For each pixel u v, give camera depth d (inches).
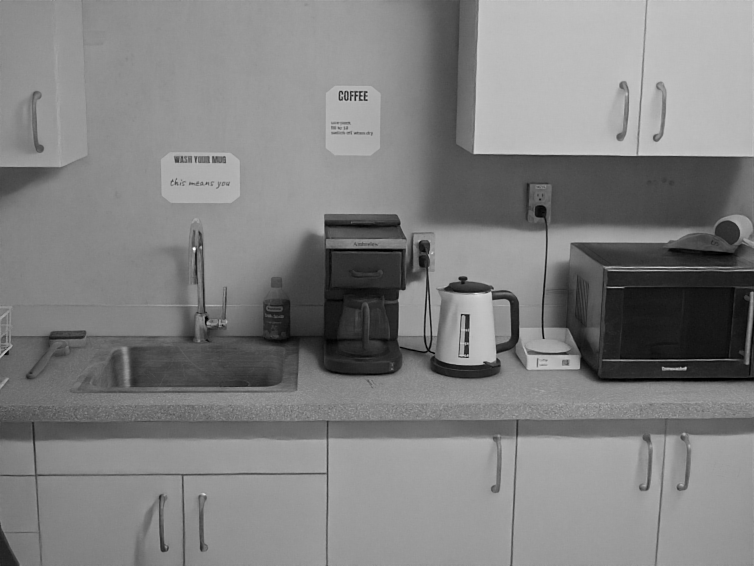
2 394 98.20
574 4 101.80
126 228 117.02
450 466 100.34
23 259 117.11
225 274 118.68
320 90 114.98
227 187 116.60
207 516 100.06
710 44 103.29
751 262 105.83
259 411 96.57
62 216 116.37
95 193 116.05
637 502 102.15
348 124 115.90
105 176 115.73
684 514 102.68
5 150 101.74
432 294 120.43
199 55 113.63
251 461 99.17
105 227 116.87
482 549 102.28
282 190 117.09
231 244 118.02
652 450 99.42
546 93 103.41
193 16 112.77
